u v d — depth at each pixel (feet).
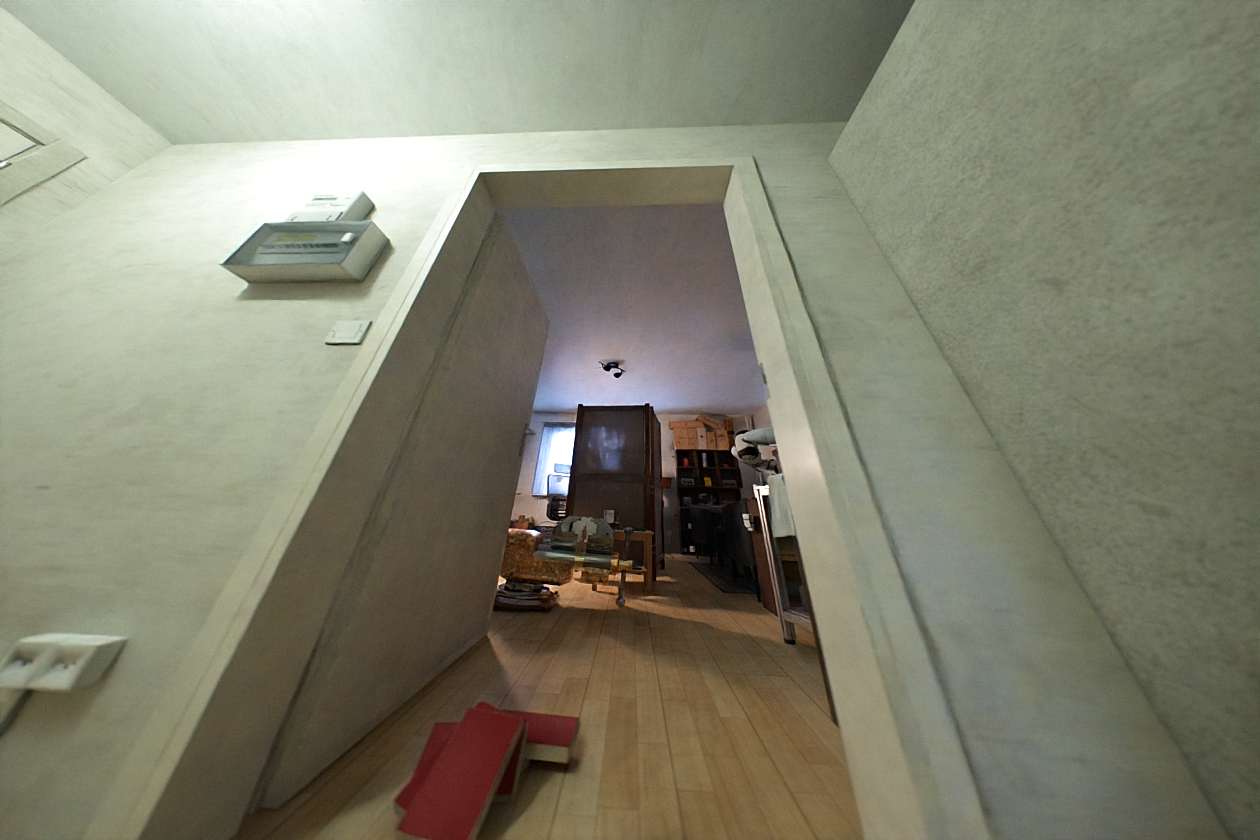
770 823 1.824
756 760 2.292
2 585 1.888
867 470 2.019
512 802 1.901
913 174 2.721
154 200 4.171
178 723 1.512
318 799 1.880
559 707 2.834
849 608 1.715
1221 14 1.293
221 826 1.607
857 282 2.870
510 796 1.857
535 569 5.977
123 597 1.829
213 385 2.581
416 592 2.926
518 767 1.982
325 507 2.121
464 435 3.709
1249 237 1.224
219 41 3.901
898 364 2.410
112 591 1.847
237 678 1.661
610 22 3.647
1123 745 1.378
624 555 6.313
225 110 4.590
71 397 2.579
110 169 4.463
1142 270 1.481
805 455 2.180
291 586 1.917
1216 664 1.276
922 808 1.285
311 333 2.831
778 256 3.029
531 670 3.470
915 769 1.339
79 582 1.879
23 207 3.835
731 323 9.266
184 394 2.547
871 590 1.662
